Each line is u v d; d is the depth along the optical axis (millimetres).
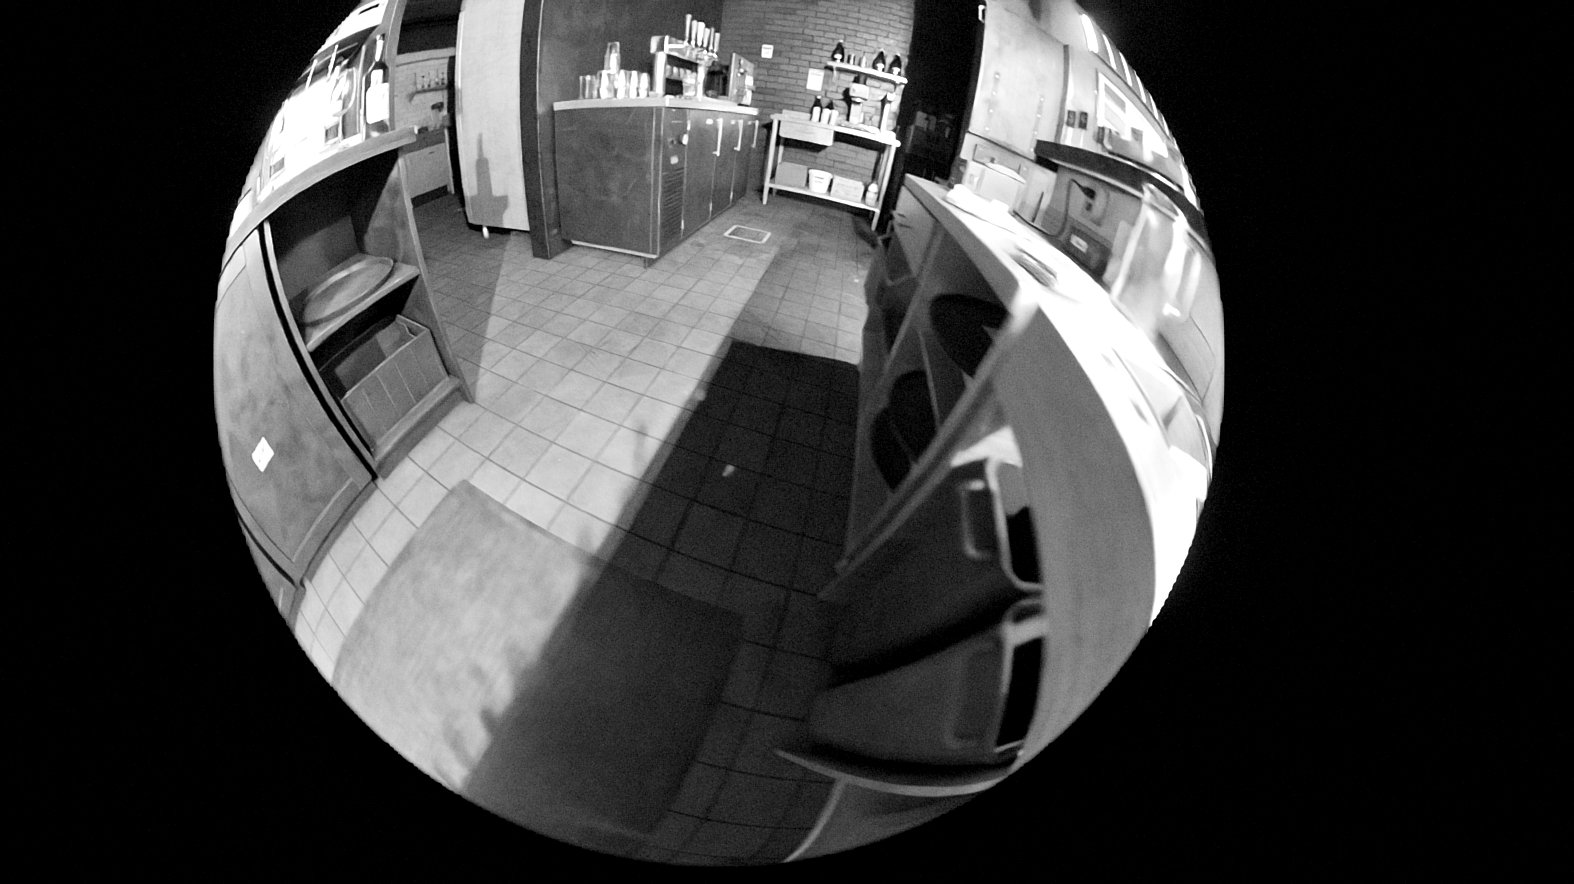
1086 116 494
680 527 856
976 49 1165
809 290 1963
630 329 1506
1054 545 151
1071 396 183
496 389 1148
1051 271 288
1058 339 212
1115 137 368
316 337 487
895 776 169
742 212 3095
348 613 419
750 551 820
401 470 820
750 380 1324
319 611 351
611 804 288
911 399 700
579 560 746
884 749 224
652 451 1034
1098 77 723
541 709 449
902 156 2798
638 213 1777
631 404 1173
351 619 412
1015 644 240
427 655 452
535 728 407
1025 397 246
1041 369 230
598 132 1567
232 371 198
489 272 1845
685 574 759
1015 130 1269
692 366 1355
